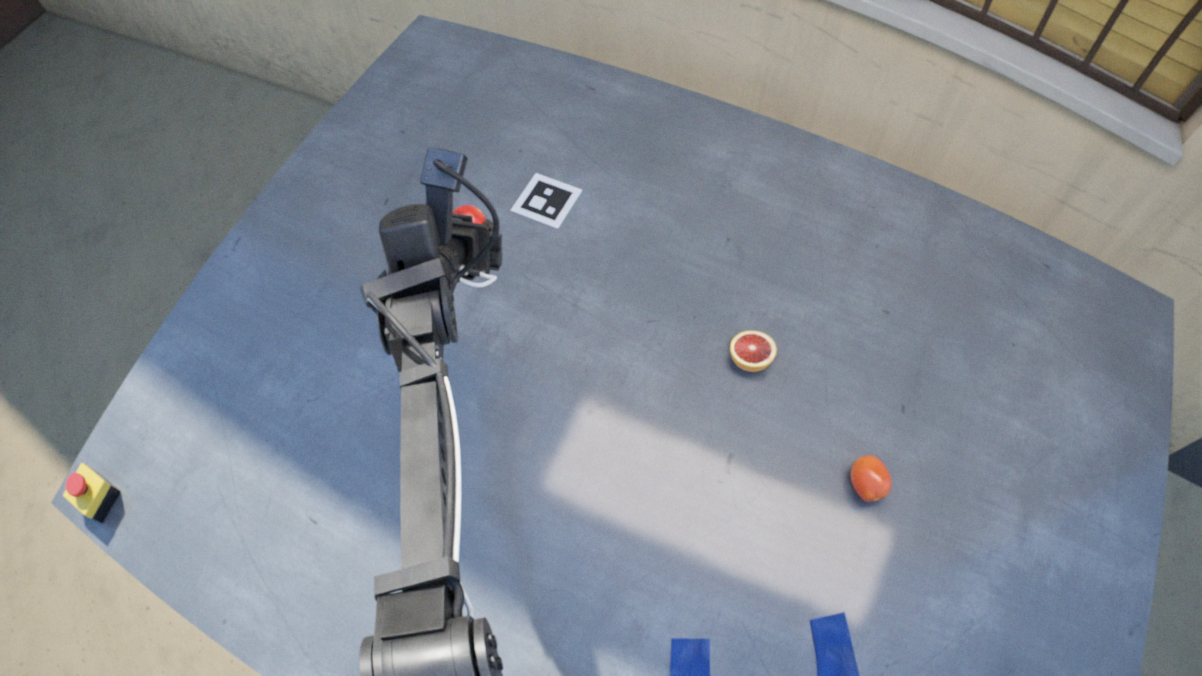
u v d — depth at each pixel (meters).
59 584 1.778
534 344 1.161
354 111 1.414
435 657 0.414
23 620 1.719
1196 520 1.818
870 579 0.979
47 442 1.995
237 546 1.007
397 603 0.455
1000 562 0.979
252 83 2.727
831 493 1.041
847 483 1.047
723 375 1.132
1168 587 1.728
